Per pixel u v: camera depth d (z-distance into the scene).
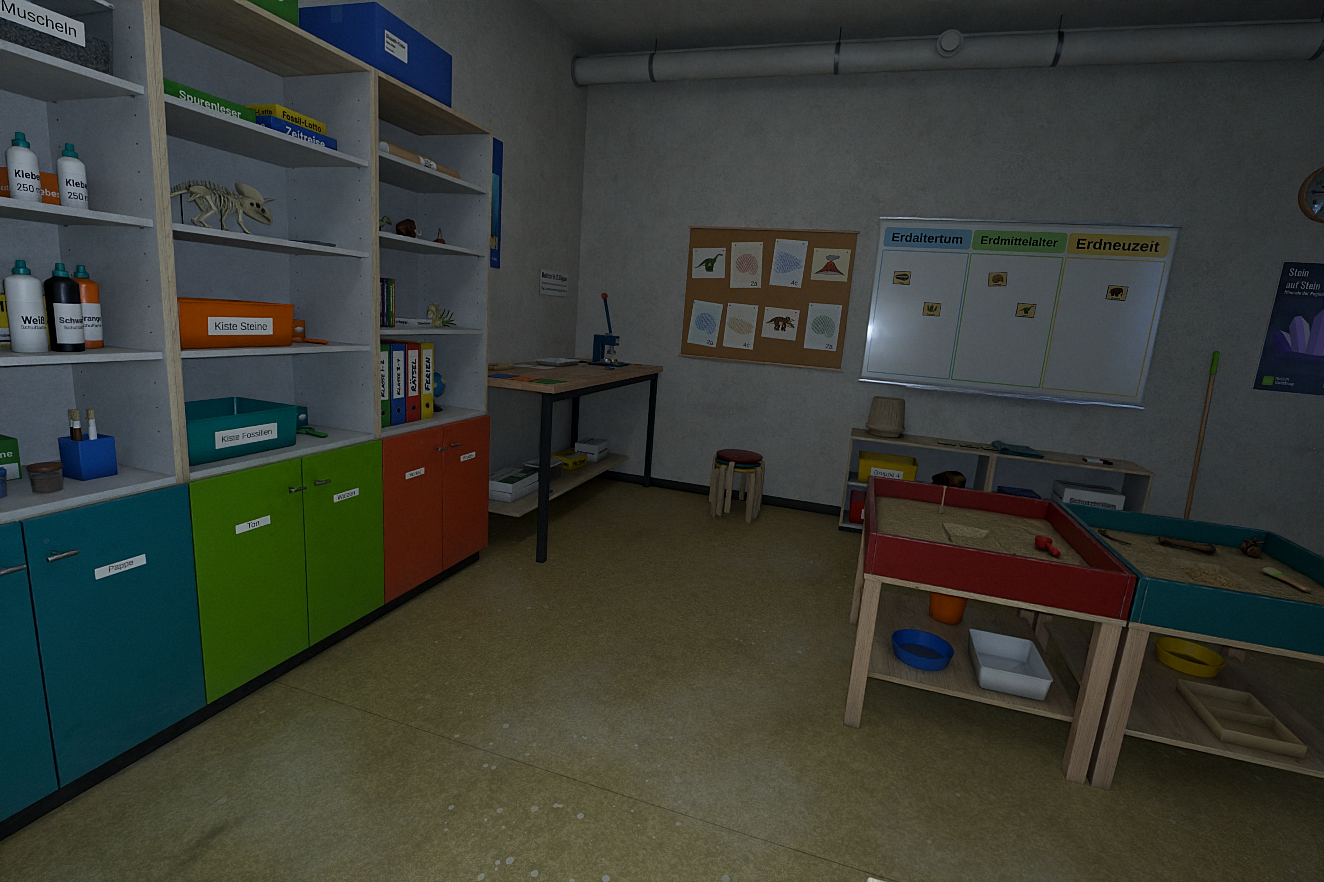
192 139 1.844
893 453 4.025
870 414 3.882
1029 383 3.713
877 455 4.040
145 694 1.568
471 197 2.751
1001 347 3.730
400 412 2.447
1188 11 3.110
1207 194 3.316
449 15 2.903
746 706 2.054
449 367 2.929
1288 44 2.936
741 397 4.303
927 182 3.734
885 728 1.990
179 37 1.803
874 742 1.918
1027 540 2.148
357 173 2.096
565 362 3.886
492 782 1.644
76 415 1.483
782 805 1.638
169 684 1.624
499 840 1.465
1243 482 3.469
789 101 3.904
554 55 3.831
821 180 3.920
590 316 4.561
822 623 2.672
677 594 2.851
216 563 1.710
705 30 3.767
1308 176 3.166
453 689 2.028
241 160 2.032
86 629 1.422
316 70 2.043
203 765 1.619
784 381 4.193
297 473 1.930
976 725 2.037
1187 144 3.309
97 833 1.391
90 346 1.496
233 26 1.732
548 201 3.993
